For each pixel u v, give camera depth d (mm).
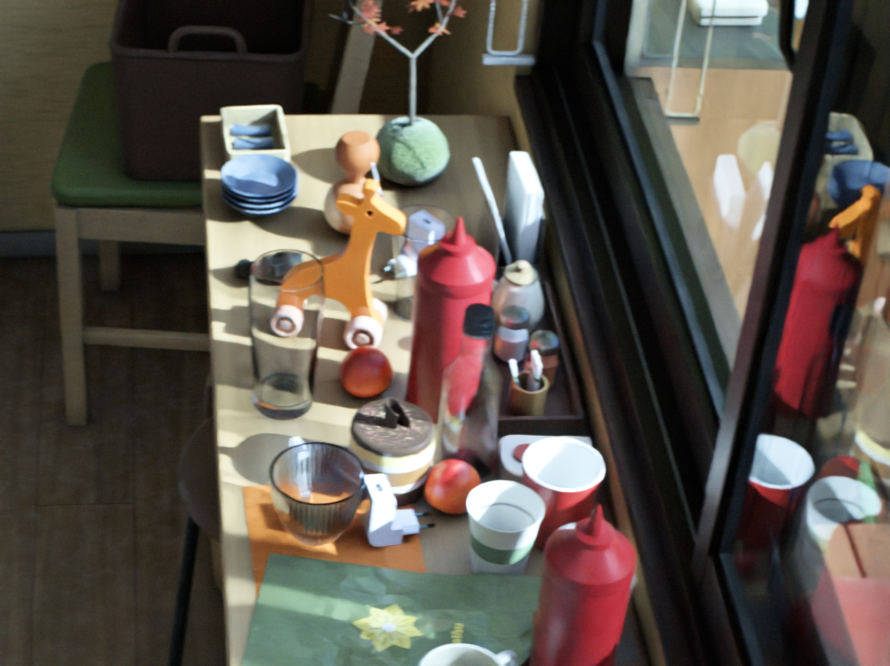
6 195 3553
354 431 2085
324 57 3413
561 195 2430
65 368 3245
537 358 2176
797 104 1554
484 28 2846
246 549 2069
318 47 3398
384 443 2074
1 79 3385
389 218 2183
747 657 1791
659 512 2023
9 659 2965
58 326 3505
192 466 2577
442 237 2096
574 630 1836
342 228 2420
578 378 2293
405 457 2074
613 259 2291
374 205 2174
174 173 3020
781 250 1638
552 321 2327
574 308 2301
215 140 2585
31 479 3233
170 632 3018
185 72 2885
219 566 3030
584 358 2257
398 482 2096
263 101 2921
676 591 1965
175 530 3168
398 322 2339
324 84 3451
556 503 2033
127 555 3125
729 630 1816
